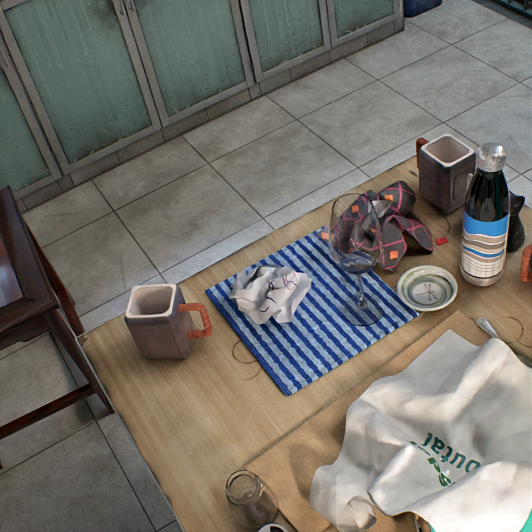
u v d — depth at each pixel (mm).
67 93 2510
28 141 2539
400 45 3097
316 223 1338
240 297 1191
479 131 2615
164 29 2559
